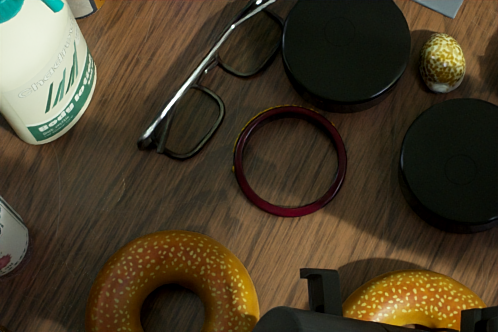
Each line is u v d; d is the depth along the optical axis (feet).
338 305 1.904
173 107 2.402
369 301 2.221
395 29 2.381
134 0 2.540
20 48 2.064
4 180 2.435
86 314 2.254
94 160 2.439
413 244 2.356
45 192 2.423
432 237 2.358
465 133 2.317
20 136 2.405
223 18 2.518
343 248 2.360
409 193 2.306
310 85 2.359
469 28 2.485
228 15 2.519
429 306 2.213
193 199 2.404
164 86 2.479
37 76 2.150
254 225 2.382
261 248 2.368
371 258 2.352
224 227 2.384
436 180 2.292
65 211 2.410
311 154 2.420
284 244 2.368
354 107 2.387
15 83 2.119
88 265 2.374
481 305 2.222
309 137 2.431
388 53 2.370
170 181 2.418
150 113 2.463
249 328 2.231
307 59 2.371
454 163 2.301
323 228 2.374
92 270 2.371
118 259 2.265
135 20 2.526
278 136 2.435
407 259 2.348
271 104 2.456
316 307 1.916
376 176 2.400
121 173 2.428
